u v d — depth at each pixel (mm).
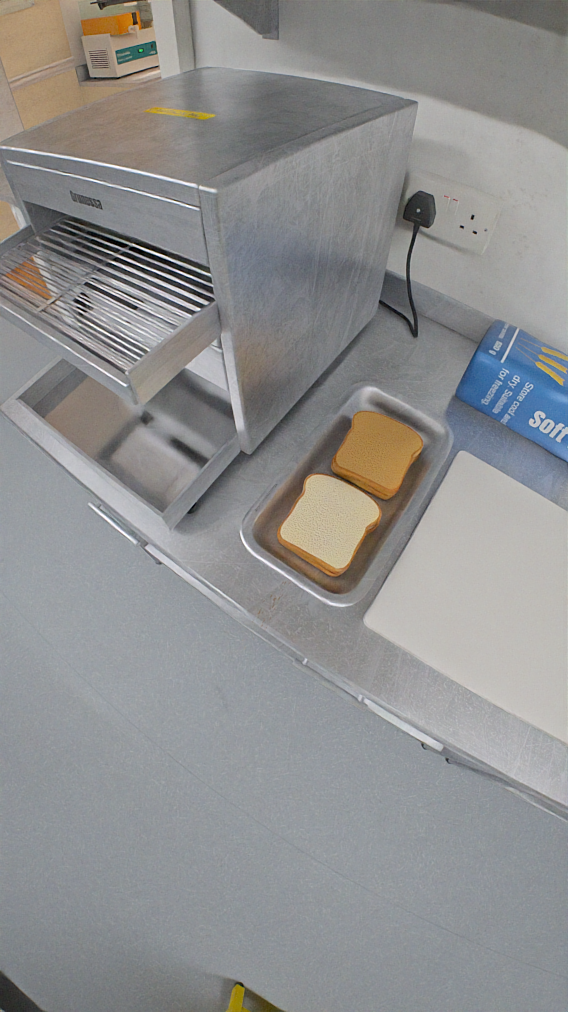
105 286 410
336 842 1006
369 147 395
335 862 976
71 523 1482
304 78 460
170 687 1222
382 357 709
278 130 333
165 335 465
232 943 838
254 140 317
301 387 617
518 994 719
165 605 1352
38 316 376
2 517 1478
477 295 684
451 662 458
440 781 1096
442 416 650
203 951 819
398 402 614
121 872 924
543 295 608
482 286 665
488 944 822
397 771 1114
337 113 369
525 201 515
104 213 351
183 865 953
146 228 336
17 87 1686
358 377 684
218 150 304
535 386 546
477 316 698
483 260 628
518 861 954
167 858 960
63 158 317
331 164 358
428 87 463
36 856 915
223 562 525
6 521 1471
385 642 481
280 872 957
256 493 574
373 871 961
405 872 957
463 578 510
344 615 496
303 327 512
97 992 710
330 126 343
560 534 541
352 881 946
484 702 444
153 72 1961
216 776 1095
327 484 551
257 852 986
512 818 1026
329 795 1078
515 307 656
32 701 1160
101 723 1149
